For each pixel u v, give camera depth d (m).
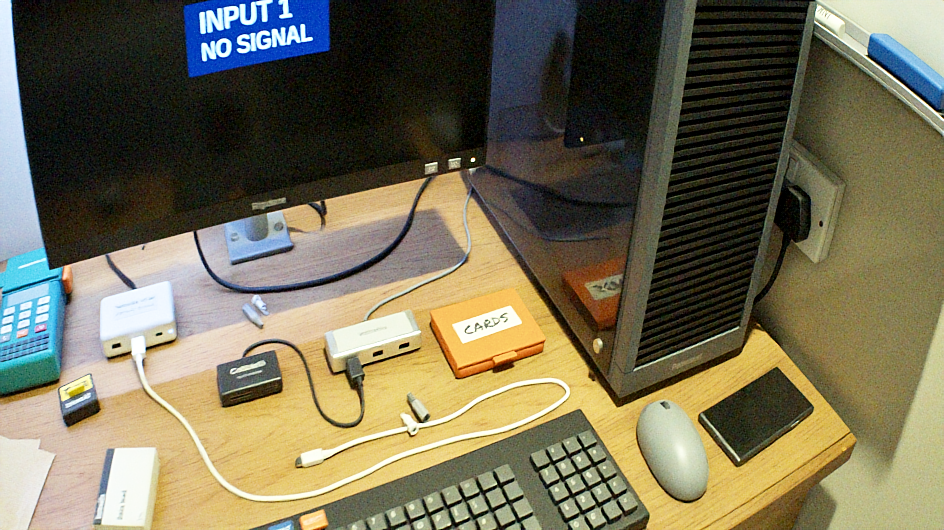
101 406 0.704
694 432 0.704
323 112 0.726
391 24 0.716
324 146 0.743
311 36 0.682
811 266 0.819
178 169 0.676
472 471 0.677
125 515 0.586
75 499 0.609
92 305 0.822
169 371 0.757
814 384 0.838
